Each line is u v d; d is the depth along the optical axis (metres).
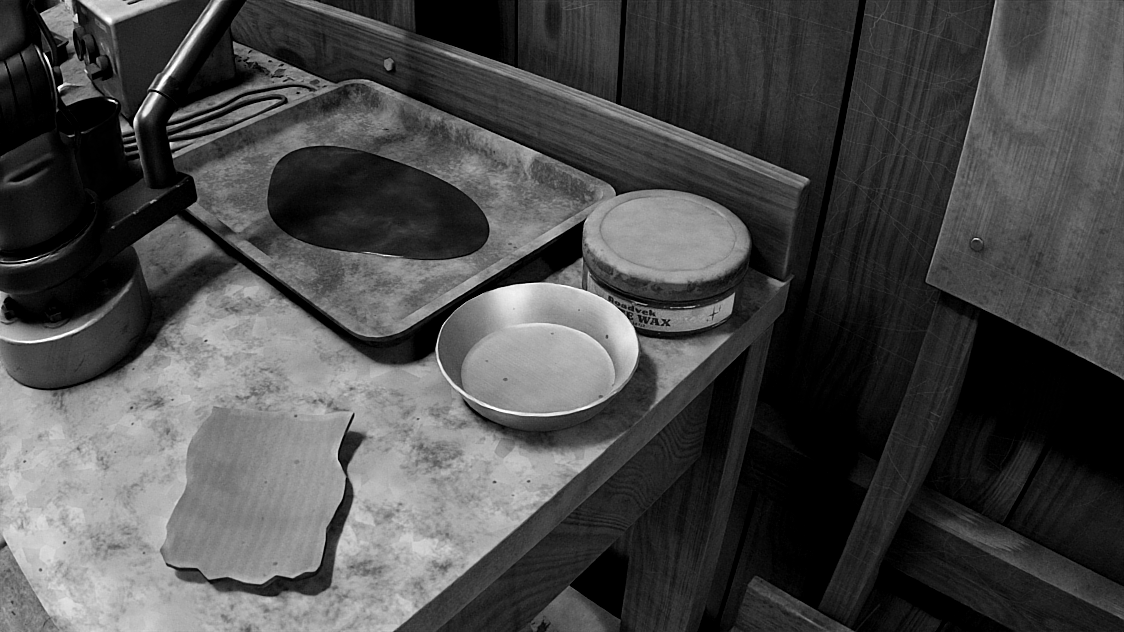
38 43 1.071
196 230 0.742
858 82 0.701
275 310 0.656
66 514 0.477
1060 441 0.706
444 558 0.482
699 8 0.768
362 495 0.516
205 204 0.770
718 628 1.193
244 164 0.831
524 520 0.508
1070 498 0.719
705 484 0.820
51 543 0.455
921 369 0.675
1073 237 0.527
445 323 0.604
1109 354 0.539
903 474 0.733
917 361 0.675
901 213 0.729
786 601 0.895
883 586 0.939
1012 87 0.514
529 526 0.520
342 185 0.799
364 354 0.620
